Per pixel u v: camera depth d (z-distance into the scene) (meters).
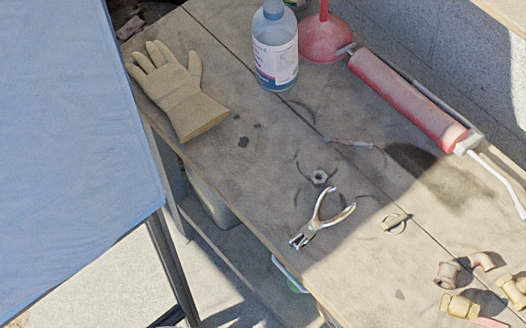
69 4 1.017
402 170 1.547
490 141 1.782
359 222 1.496
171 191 2.150
